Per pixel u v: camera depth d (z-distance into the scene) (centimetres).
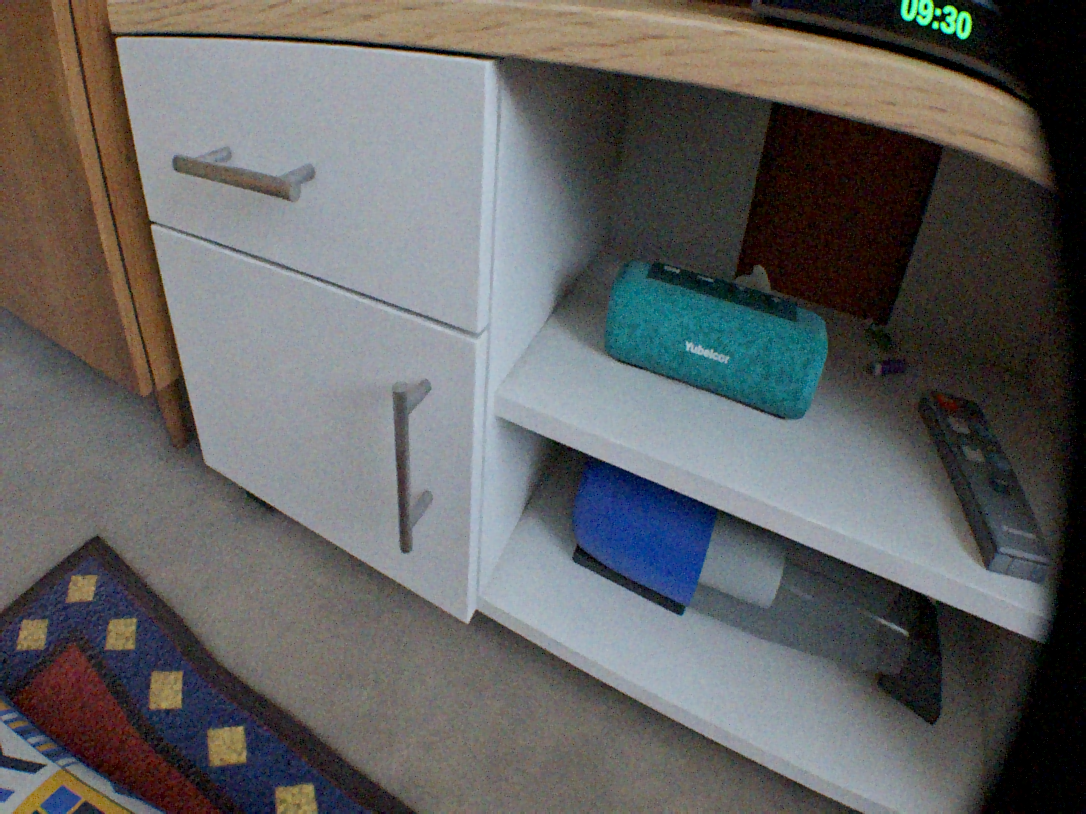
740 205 61.2
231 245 49.6
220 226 49.4
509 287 42.3
